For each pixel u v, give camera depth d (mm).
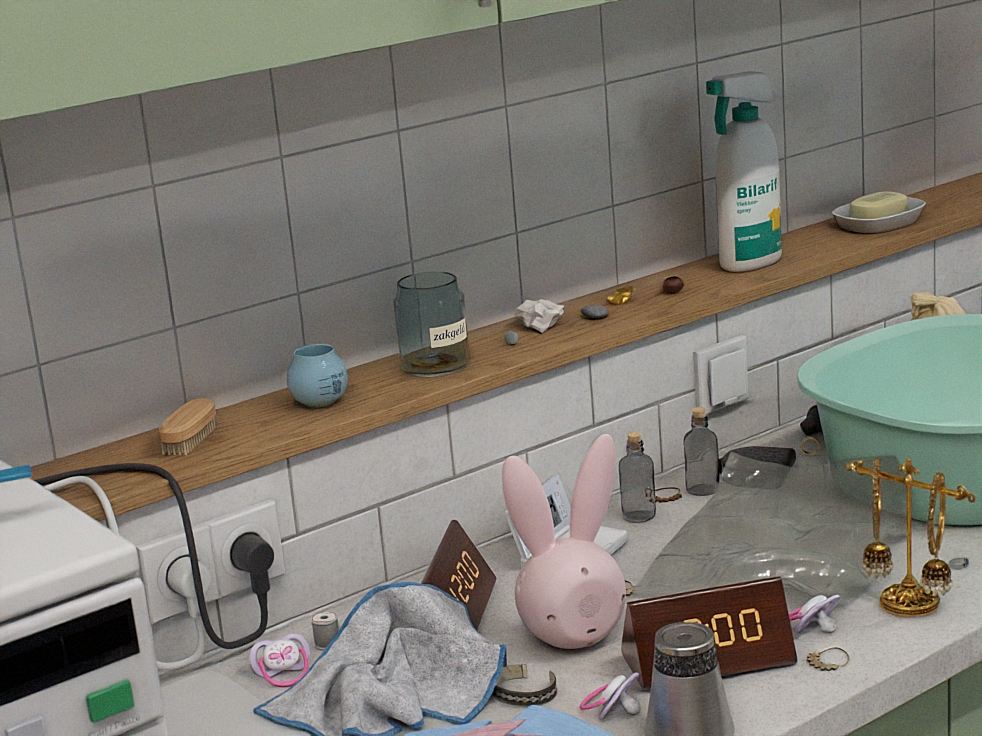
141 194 1779
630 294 2122
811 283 2219
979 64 2535
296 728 1599
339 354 1965
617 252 2187
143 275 1799
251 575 1762
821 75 2341
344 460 1838
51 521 1178
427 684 1680
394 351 2011
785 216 2356
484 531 1976
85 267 1758
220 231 1842
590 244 2157
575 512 1717
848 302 2270
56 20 1341
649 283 2192
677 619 1654
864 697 1620
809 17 2305
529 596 1702
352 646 1683
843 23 2346
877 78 2409
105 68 1373
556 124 2085
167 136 1783
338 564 1862
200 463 1738
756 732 1562
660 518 2010
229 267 1857
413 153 1969
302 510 1819
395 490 1887
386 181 1956
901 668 1647
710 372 2121
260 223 1869
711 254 2286
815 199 2385
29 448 1762
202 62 1422
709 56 2211
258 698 1694
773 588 1672
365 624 1687
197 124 1800
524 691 1664
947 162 2537
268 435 1796
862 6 2361
